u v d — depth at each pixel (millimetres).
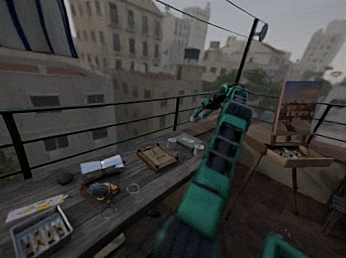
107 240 672
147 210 807
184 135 1392
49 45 627
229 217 1607
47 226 648
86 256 623
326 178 1905
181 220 377
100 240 617
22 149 902
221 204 375
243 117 556
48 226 648
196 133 2020
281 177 2180
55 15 601
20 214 687
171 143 1191
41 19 593
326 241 1575
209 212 367
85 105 1017
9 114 825
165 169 988
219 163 456
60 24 616
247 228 1538
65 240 592
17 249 584
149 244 1011
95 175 817
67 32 638
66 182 818
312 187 2003
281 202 1886
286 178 2146
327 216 1772
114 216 689
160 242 343
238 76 2138
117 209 717
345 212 1497
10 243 605
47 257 568
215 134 508
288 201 1917
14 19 565
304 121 1354
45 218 670
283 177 2165
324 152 1903
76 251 581
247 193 1928
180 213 382
